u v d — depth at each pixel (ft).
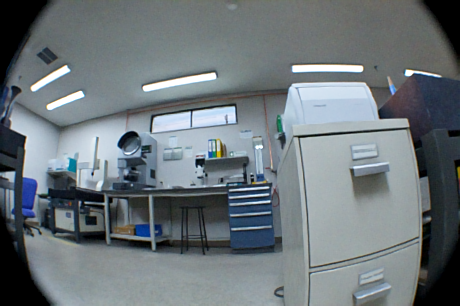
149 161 10.906
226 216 10.734
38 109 10.394
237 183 8.678
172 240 10.433
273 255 7.338
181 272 5.445
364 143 1.672
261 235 8.073
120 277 4.289
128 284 3.882
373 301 1.274
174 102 12.809
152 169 11.136
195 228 10.740
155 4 5.768
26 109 9.708
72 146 13.183
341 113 2.480
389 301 1.232
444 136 1.294
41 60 6.383
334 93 2.575
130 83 10.263
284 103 11.941
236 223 8.312
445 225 1.097
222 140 11.798
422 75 1.503
